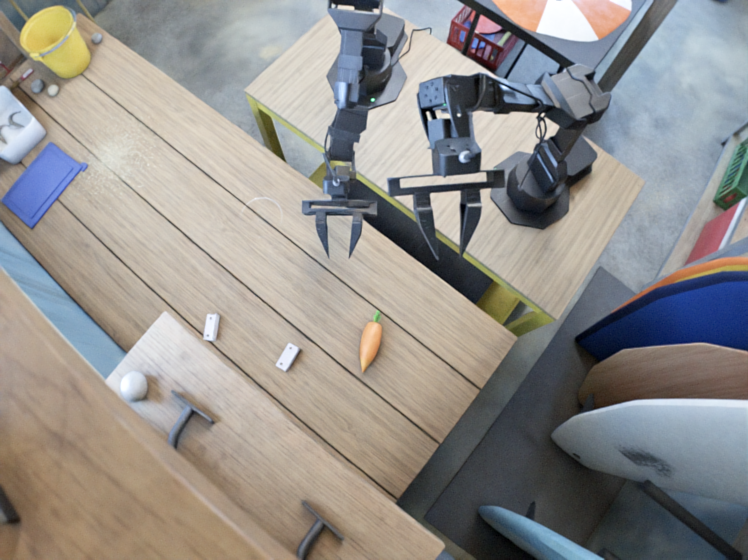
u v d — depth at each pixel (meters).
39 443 0.187
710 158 2.188
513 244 1.126
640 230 2.080
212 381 0.546
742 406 0.760
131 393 0.519
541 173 1.047
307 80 1.237
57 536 0.177
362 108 0.898
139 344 0.556
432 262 1.766
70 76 1.203
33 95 1.201
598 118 0.743
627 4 1.502
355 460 0.977
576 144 1.138
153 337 0.558
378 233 1.104
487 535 1.744
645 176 2.151
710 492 1.141
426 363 1.030
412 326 1.050
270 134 1.424
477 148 0.495
